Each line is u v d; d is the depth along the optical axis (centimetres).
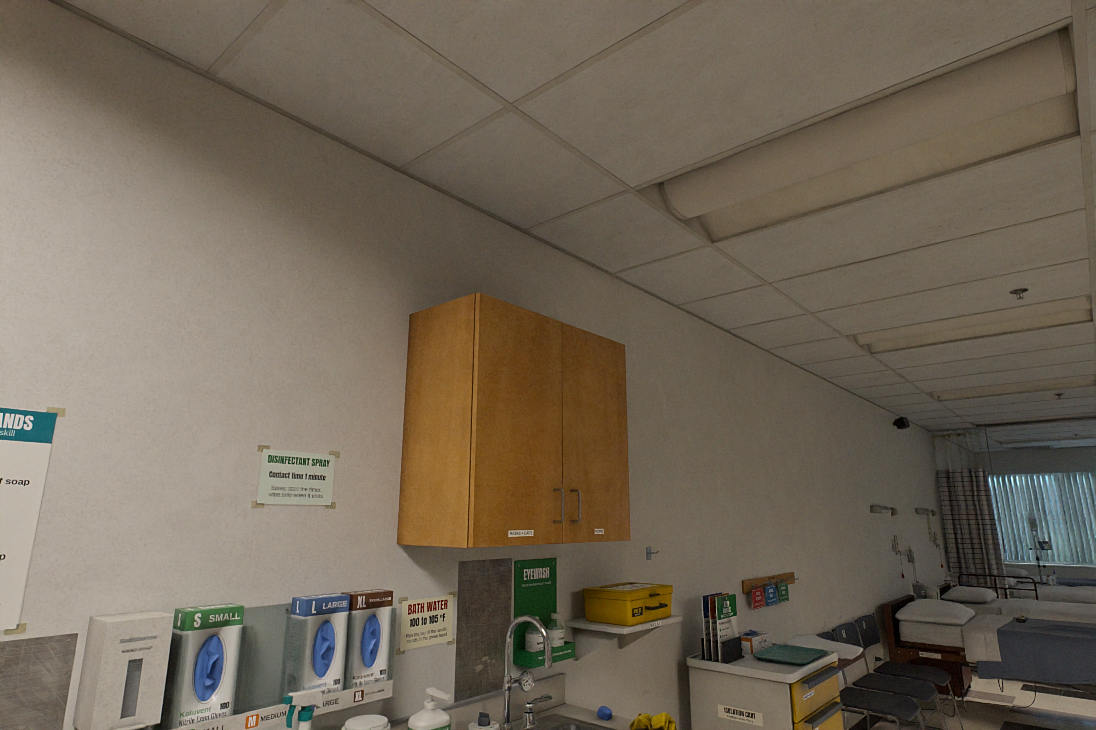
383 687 168.2
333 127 187.0
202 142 162.3
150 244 149.3
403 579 188.0
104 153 144.8
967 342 414.3
